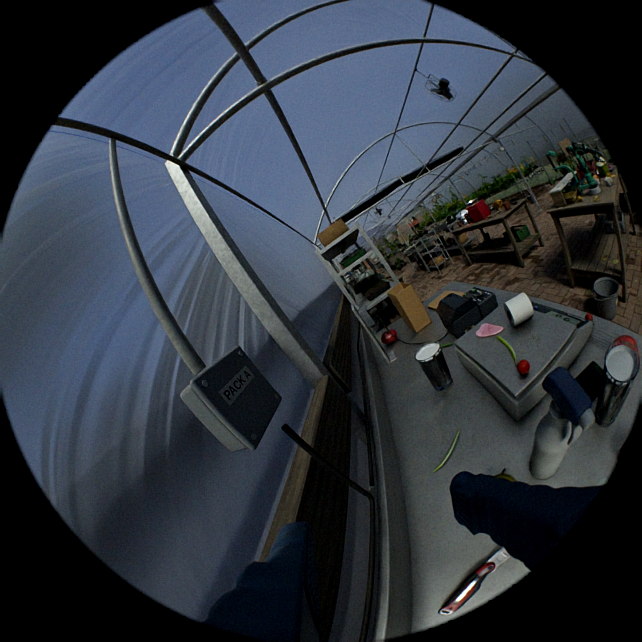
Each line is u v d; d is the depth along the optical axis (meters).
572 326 0.164
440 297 0.956
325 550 0.120
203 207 0.421
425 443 0.361
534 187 3.317
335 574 0.090
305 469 0.215
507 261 2.153
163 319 0.180
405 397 0.559
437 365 0.446
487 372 0.322
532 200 2.676
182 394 0.155
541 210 2.124
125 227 0.163
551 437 0.085
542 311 0.292
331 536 0.145
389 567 0.095
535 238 1.544
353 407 0.518
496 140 1.937
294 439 0.196
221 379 0.176
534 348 0.235
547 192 2.300
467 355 0.415
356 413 0.509
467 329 0.508
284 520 0.140
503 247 2.099
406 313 0.854
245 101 0.333
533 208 2.533
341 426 0.367
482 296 0.550
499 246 2.243
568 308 0.247
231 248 0.445
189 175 0.429
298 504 0.160
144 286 0.174
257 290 0.454
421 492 0.252
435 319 0.844
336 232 1.542
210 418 0.155
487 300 0.522
